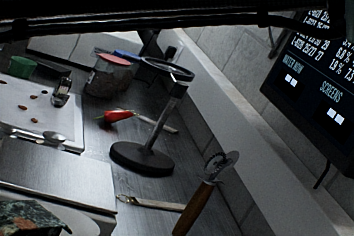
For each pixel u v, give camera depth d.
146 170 1.420
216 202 1.382
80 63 2.160
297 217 0.987
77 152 1.377
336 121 0.925
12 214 0.749
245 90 1.586
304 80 1.081
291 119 1.068
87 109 1.722
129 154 1.437
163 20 0.323
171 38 2.308
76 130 1.466
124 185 1.302
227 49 1.854
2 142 1.129
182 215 1.132
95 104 1.793
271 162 1.154
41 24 0.340
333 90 0.973
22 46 2.170
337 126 0.917
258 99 1.486
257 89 1.516
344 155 0.869
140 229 1.131
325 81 1.009
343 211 0.958
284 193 1.060
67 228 0.774
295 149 1.214
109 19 0.331
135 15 0.324
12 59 1.776
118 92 2.007
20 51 2.093
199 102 1.693
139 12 0.321
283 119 1.317
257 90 1.514
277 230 1.027
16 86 1.631
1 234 0.721
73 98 1.701
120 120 1.727
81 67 2.162
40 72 1.922
